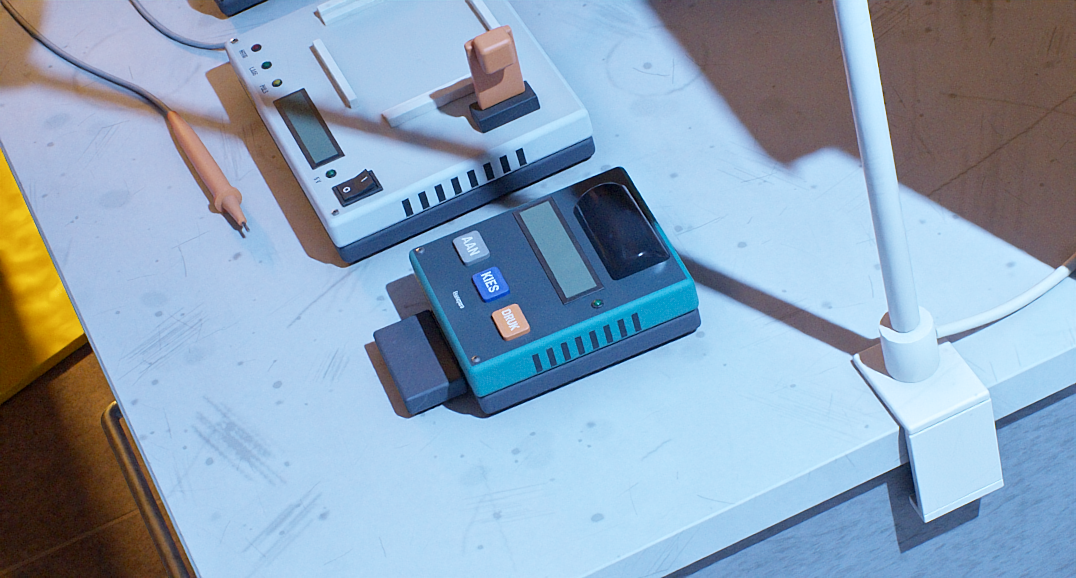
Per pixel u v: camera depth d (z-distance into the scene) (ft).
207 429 4.767
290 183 5.155
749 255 4.790
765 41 5.158
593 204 4.761
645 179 4.971
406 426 4.678
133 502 8.134
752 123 5.014
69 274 5.106
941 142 4.884
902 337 4.435
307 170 4.978
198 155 5.202
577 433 4.590
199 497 4.663
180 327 4.952
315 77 5.150
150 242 5.121
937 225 4.748
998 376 4.492
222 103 5.351
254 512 4.615
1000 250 4.679
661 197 4.931
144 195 5.214
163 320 4.973
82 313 5.028
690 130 5.034
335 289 4.938
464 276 4.704
